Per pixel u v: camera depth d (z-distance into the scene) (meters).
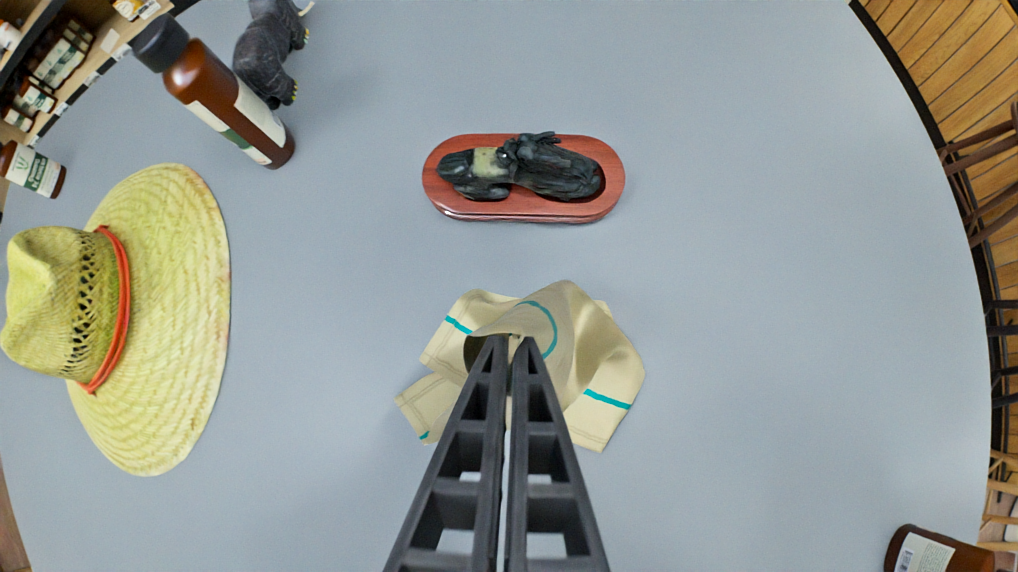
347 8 0.380
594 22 0.338
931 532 0.155
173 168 0.360
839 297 0.262
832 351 0.255
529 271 0.298
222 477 0.293
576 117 0.318
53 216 0.408
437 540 0.075
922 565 0.138
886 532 0.204
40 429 0.336
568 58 0.331
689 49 0.322
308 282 0.317
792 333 0.264
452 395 0.285
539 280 0.296
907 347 0.240
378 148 0.333
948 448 0.204
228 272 0.326
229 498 0.288
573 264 0.295
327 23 0.379
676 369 0.272
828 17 0.316
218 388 0.306
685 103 0.311
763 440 0.251
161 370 0.291
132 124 0.404
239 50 0.283
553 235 0.301
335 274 0.315
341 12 0.380
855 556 0.207
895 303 0.251
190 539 0.283
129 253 0.302
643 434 0.266
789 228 0.279
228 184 0.349
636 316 0.283
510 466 0.074
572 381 0.269
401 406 0.288
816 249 0.273
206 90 0.219
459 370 0.285
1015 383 0.540
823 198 0.280
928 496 0.199
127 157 0.390
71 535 0.297
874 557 0.201
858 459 0.231
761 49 0.315
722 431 0.258
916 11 0.723
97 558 0.286
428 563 0.055
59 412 0.334
